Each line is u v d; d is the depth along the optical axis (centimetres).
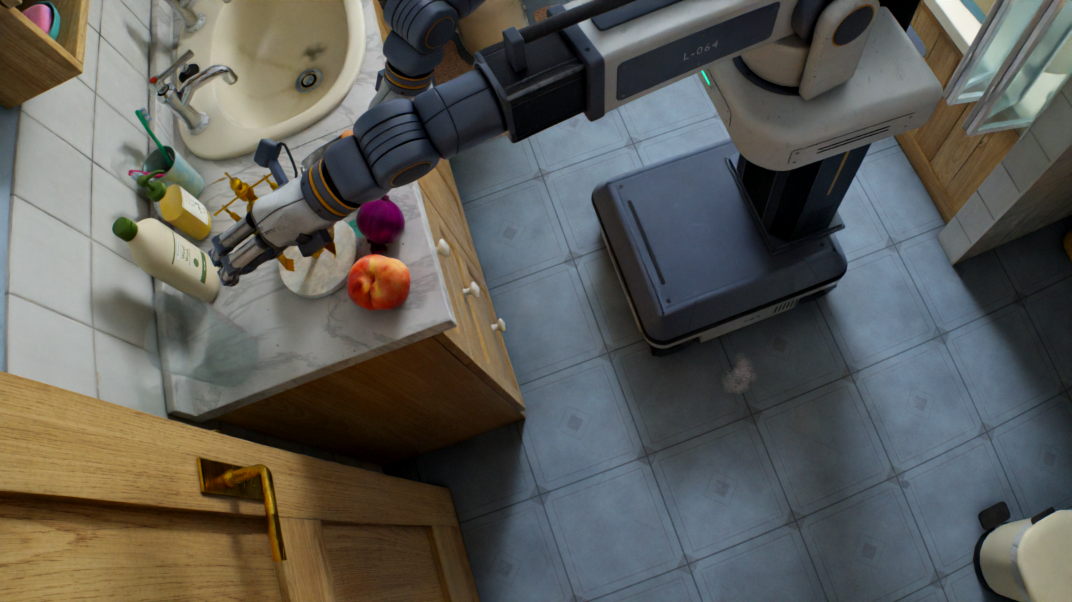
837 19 64.4
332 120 113.5
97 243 87.4
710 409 177.2
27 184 75.0
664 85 67.4
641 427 176.8
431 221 130.5
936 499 164.9
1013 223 167.0
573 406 179.8
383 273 94.2
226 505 74.1
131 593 54.5
